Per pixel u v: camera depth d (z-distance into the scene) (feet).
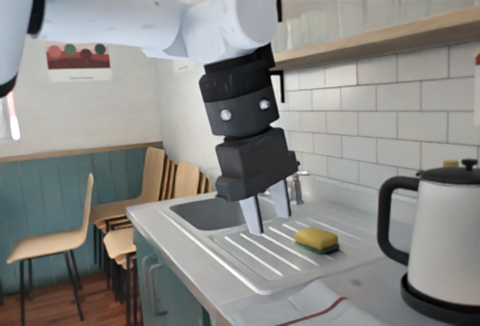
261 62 1.557
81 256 9.983
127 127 10.167
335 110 4.276
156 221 4.131
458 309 2.034
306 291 2.408
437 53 3.124
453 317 2.015
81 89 9.599
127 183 10.280
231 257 3.054
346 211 4.068
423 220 2.152
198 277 2.762
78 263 9.970
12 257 7.628
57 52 9.275
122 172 10.194
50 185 9.495
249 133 1.596
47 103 9.313
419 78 3.298
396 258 2.414
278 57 3.785
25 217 9.338
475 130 2.928
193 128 8.381
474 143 2.947
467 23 2.132
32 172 9.298
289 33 4.898
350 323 2.052
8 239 9.234
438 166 3.240
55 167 9.499
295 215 4.013
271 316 2.176
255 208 1.672
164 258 3.351
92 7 1.131
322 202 4.457
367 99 3.844
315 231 3.222
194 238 3.515
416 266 2.203
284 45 5.026
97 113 9.816
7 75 1.058
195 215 4.877
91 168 9.856
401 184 2.326
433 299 2.106
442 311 2.042
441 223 2.057
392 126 3.612
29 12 1.014
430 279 2.113
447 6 3.031
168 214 4.316
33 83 9.144
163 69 9.775
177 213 4.772
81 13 1.120
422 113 3.313
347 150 4.185
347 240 3.312
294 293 2.457
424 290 2.149
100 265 9.893
